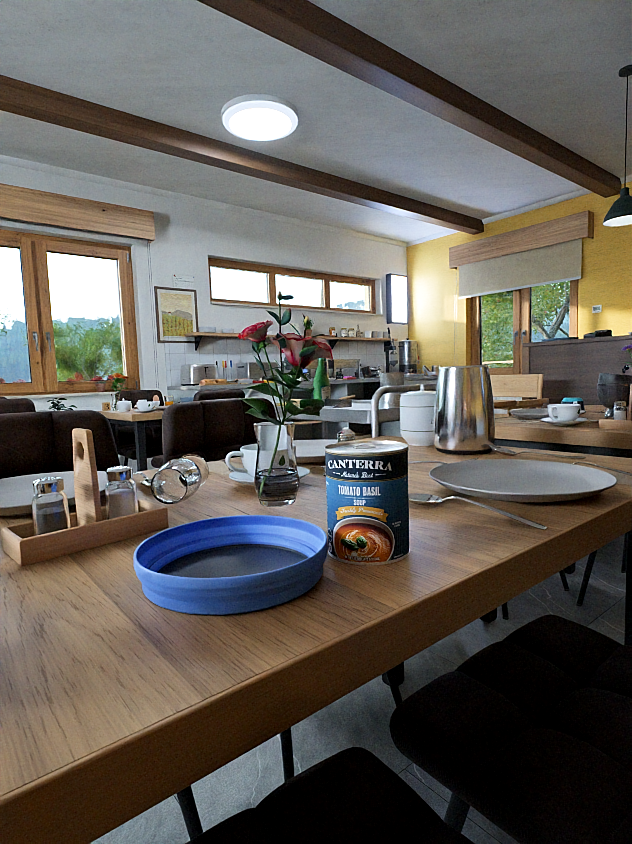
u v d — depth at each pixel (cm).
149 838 102.4
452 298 606.5
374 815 53.0
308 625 37.6
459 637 175.9
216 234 482.3
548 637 86.5
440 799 109.4
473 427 110.5
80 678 31.8
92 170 397.8
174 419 125.7
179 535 53.0
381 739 128.0
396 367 652.8
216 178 422.1
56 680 31.7
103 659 33.9
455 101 297.0
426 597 41.6
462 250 574.7
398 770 117.8
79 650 35.1
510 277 540.0
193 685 30.6
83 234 407.5
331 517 51.0
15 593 45.3
